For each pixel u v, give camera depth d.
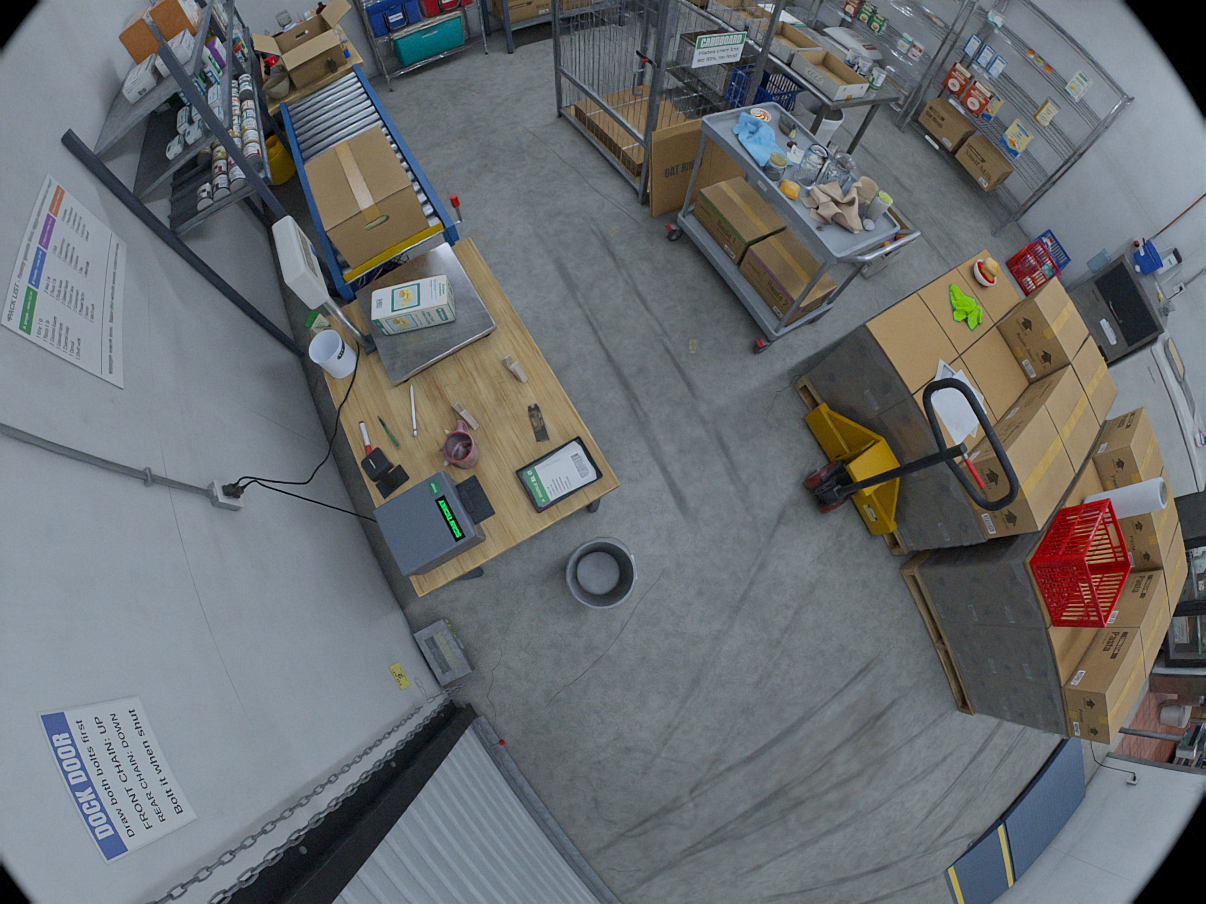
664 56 1.494
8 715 0.215
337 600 1.478
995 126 2.232
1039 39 1.269
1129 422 1.126
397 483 1.370
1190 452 1.290
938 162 2.705
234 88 1.419
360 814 0.858
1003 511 1.239
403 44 2.473
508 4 2.500
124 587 0.600
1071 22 0.886
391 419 1.420
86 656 0.431
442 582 1.308
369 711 1.250
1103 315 1.824
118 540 0.634
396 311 1.311
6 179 0.345
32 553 0.393
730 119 1.629
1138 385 1.679
